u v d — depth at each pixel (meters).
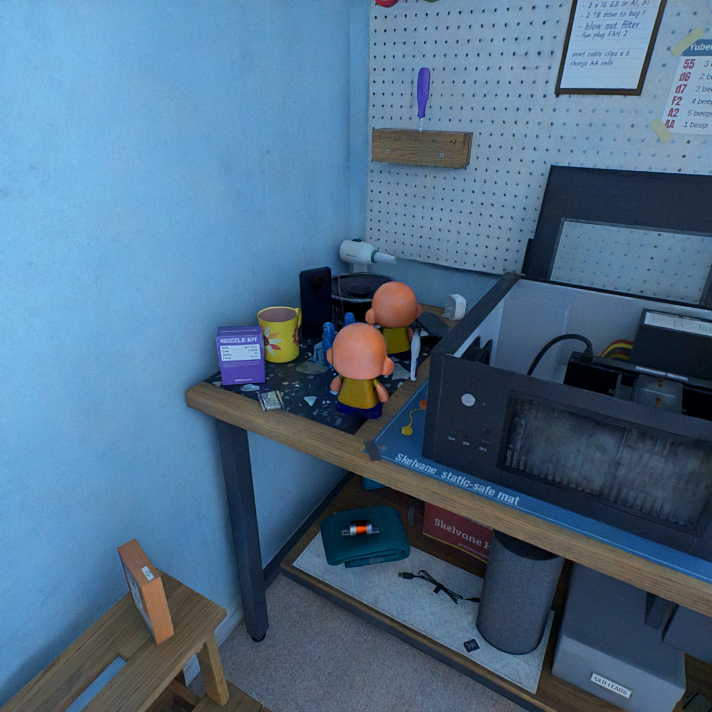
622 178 1.062
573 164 1.100
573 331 1.022
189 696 1.068
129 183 0.829
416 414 0.938
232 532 1.220
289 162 1.165
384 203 1.359
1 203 0.678
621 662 1.017
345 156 1.361
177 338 1.000
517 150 1.143
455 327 0.803
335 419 0.922
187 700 1.062
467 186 1.231
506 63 1.086
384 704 1.271
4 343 0.724
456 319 1.308
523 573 1.036
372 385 0.913
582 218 1.108
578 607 1.117
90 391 0.861
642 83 0.986
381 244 1.414
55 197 0.735
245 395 0.990
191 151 0.920
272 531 1.518
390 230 1.383
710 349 0.838
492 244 1.258
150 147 0.847
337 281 1.300
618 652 1.032
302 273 1.119
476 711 1.261
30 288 0.735
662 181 1.031
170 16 0.824
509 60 1.081
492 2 1.056
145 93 0.817
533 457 0.724
